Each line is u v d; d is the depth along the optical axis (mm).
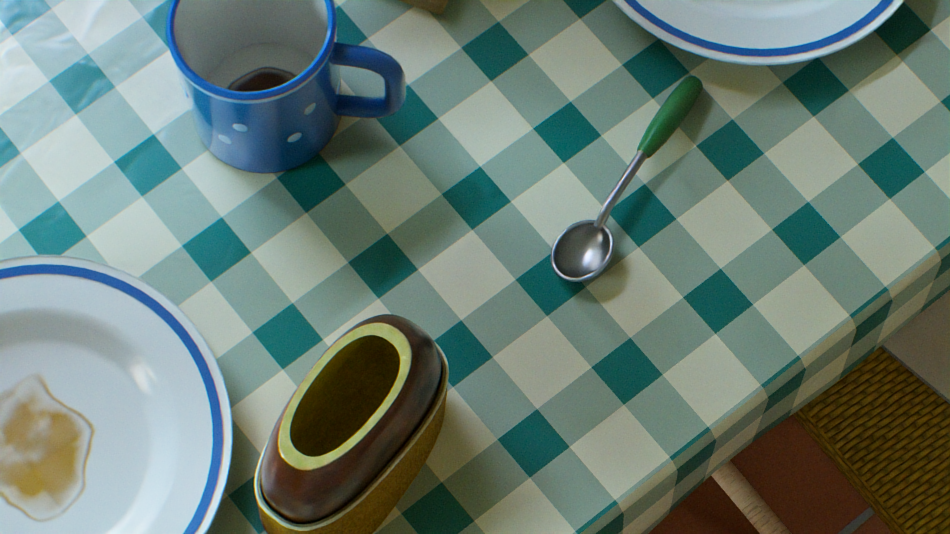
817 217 1118
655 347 1088
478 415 1069
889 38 1154
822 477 1866
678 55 1139
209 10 1060
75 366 1051
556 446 1068
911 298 1141
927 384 1410
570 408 1074
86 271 1053
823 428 1399
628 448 1071
